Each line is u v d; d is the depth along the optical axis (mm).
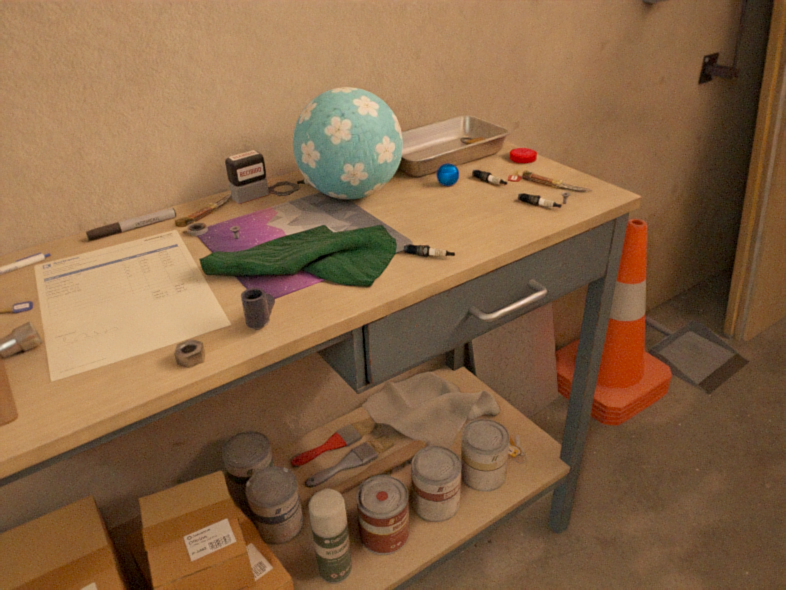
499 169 1173
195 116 1056
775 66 1724
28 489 1187
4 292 878
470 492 1360
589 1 1448
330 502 1111
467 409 1510
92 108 960
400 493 1221
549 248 986
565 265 1032
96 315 824
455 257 916
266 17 1049
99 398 692
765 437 1773
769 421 1823
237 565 1048
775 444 1750
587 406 1318
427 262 907
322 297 842
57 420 666
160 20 959
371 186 1024
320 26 1110
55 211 996
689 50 1746
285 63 1104
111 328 799
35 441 641
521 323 1748
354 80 1196
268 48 1075
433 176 1156
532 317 1768
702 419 1840
